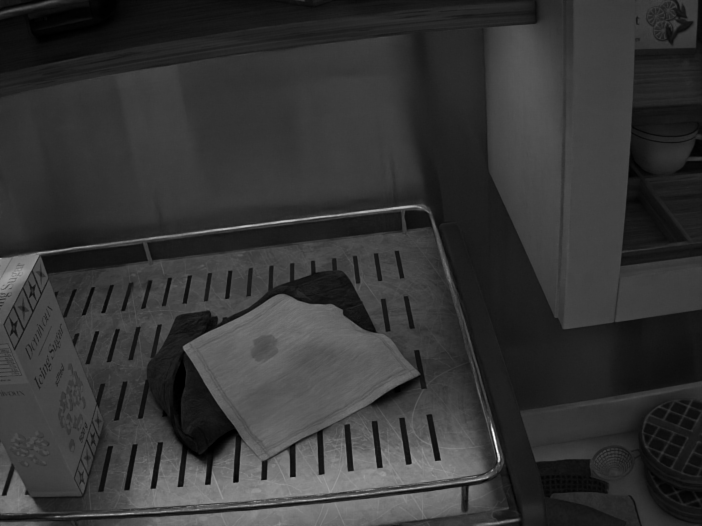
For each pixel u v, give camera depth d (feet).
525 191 2.555
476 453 2.115
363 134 3.062
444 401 2.301
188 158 3.074
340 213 3.027
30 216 3.167
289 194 3.189
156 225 3.231
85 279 3.068
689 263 2.225
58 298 2.974
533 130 2.329
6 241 3.225
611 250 2.151
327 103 2.982
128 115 2.955
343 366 2.370
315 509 2.012
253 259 3.057
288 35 2.066
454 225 3.054
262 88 2.933
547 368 3.799
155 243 3.278
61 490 2.091
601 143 1.965
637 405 3.952
